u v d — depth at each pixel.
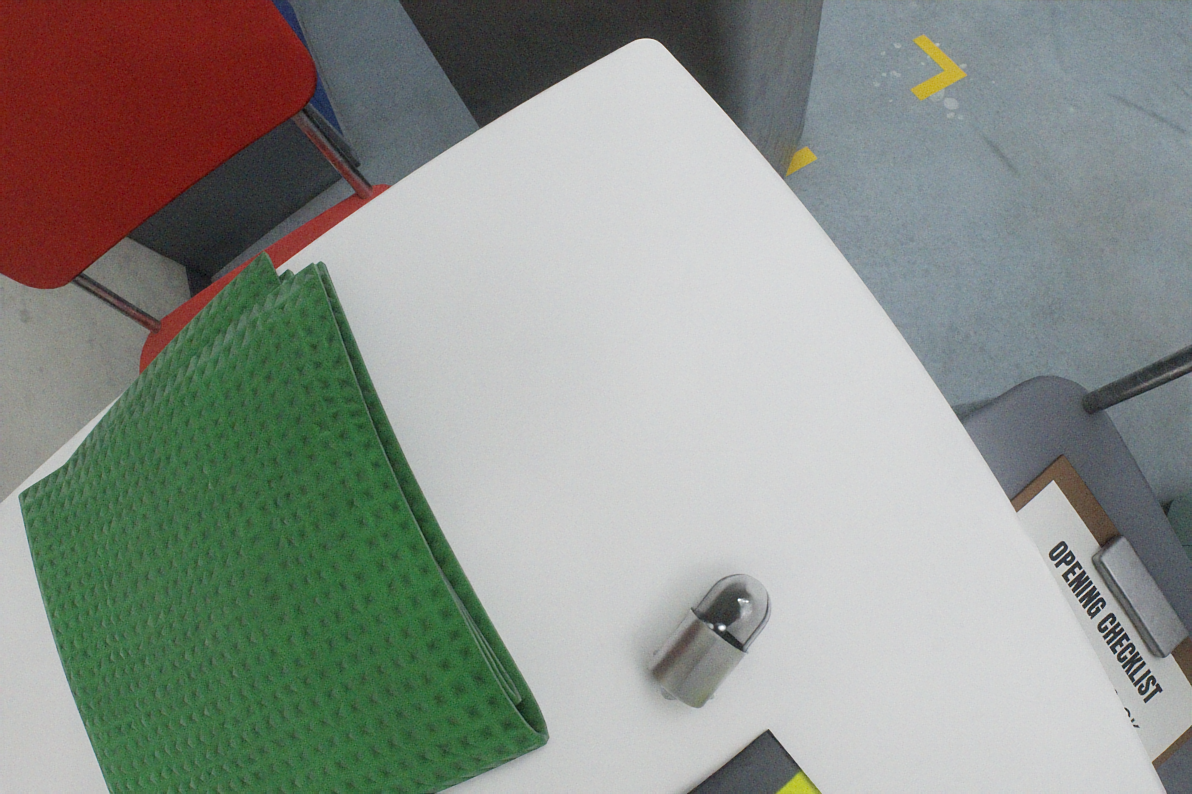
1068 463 0.341
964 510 0.120
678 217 0.155
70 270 0.468
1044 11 0.878
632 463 0.142
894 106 0.907
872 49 0.943
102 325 0.815
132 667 0.150
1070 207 0.791
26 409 0.611
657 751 0.124
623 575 0.136
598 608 0.135
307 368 0.157
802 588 0.126
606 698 0.130
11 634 0.183
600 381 0.149
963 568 0.117
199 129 0.417
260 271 0.176
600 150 0.166
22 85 0.321
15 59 0.304
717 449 0.138
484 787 0.130
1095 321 0.744
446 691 0.125
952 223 0.837
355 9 1.307
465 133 1.103
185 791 0.136
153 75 0.364
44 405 0.642
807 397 0.136
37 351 0.666
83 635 0.157
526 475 0.148
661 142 0.162
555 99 0.175
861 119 0.916
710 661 0.112
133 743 0.143
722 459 0.137
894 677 0.115
